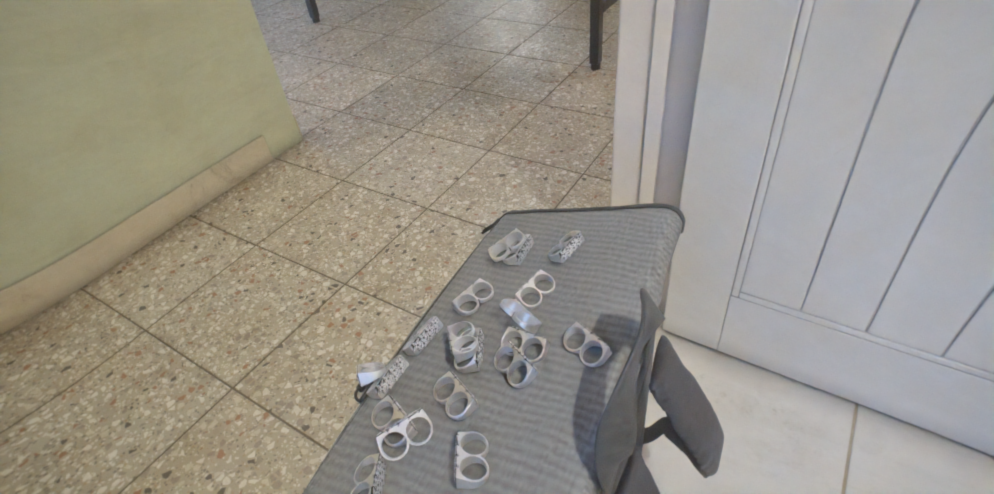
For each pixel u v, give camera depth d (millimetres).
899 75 599
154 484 907
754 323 910
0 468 971
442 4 2617
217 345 1126
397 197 1463
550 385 397
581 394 383
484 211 1381
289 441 946
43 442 994
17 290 1205
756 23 643
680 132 829
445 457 368
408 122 1773
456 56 2138
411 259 1269
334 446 396
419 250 1291
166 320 1193
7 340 1195
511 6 2506
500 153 1584
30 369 1126
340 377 1037
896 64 595
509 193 1429
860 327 809
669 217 502
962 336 735
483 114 1768
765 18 635
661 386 415
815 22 613
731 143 747
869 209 701
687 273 923
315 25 2556
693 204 836
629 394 323
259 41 1527
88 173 1254
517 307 455
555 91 1840
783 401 916
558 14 2373
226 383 1052
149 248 1394
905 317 761
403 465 368
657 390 414
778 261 820
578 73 1925
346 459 382
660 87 797
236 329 1154
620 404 318
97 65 1212
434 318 455
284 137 1684
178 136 1407
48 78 1152
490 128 1696
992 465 820
